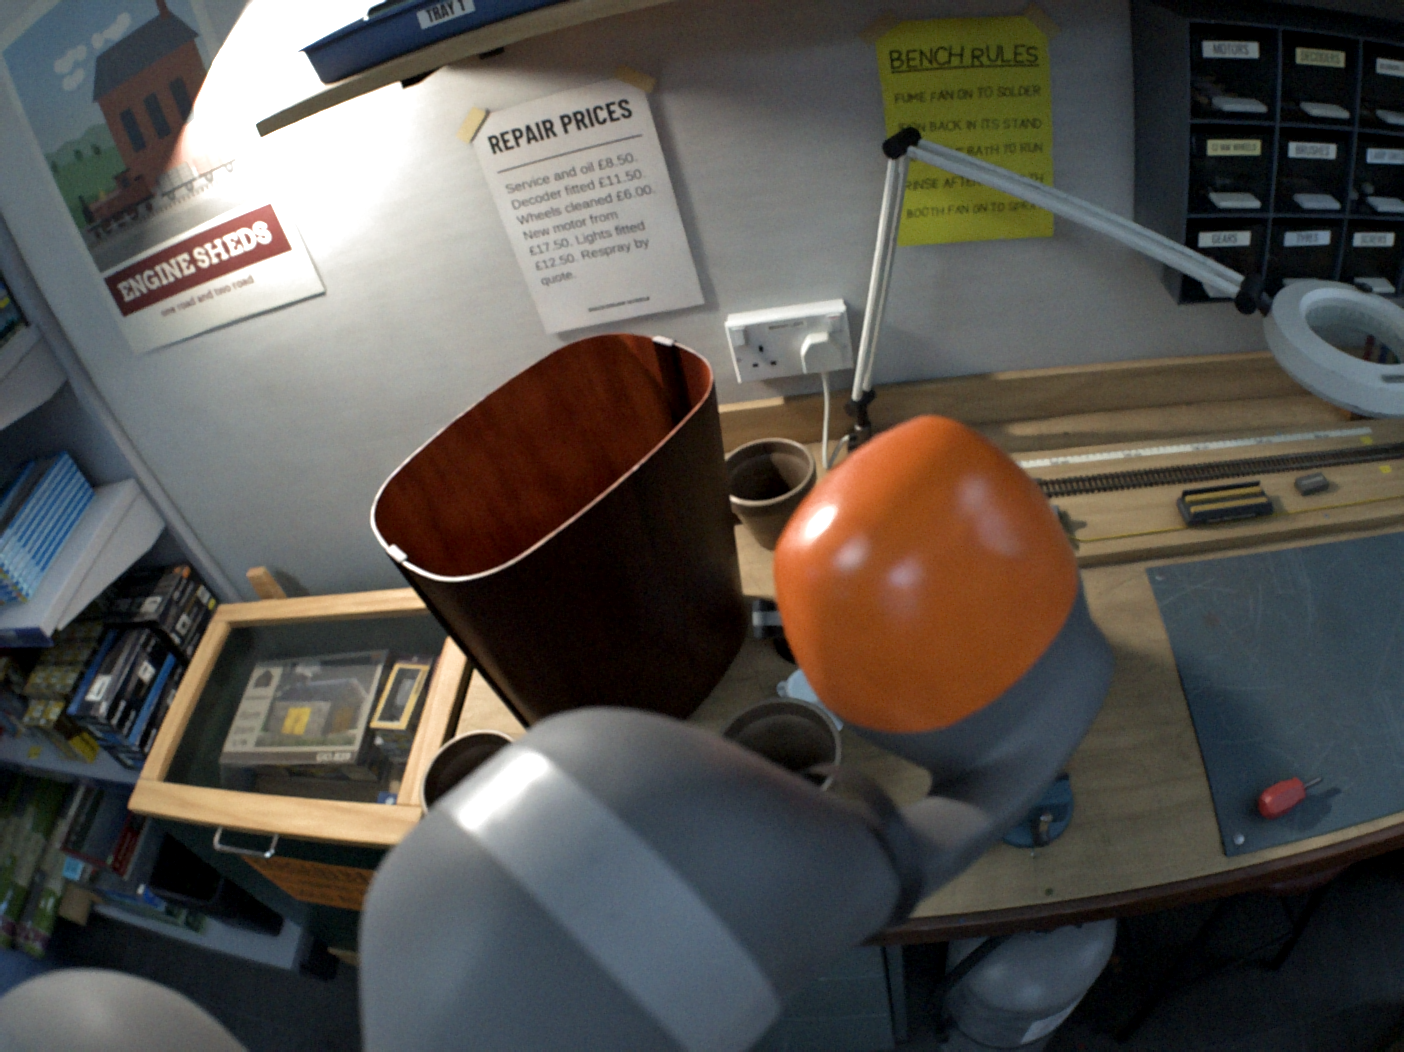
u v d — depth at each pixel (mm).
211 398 1147
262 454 1225
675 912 215
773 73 793
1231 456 903
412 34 581
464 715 912
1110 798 673
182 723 1172
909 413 1072
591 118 839
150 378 1122
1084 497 915
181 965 1590
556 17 547
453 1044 187
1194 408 1003
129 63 753
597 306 1012
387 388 1121
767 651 888
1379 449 841
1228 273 588
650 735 253
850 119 823
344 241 956
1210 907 1266
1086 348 994
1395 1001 970
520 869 215
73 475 1182
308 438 1195
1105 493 912
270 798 1020
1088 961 778
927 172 855
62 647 1387
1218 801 633
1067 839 658
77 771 1294
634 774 237
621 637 700
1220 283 580
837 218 909
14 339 974
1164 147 708
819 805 261
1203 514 826
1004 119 799
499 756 267
